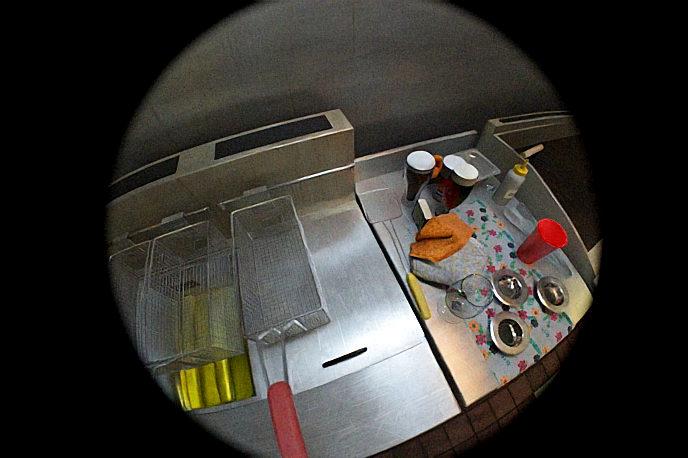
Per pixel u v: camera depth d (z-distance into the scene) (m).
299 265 0.631
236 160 0.494
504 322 0.532
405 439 0.398
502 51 0.711
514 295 0.572
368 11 0.508
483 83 0.819
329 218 0.724
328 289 0.589
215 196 0.547
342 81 0.649
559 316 0.530
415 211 0.709
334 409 0.437
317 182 0.641
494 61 0.744
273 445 0.392
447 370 0.487
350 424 0.419
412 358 0.491
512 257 0.637
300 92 0.632
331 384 0.466
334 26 0.517
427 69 0.703
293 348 0.508
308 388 0.459
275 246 0.652
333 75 0.625
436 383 0.458
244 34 0.458
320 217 0.731
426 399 0.441
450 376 0.480
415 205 0.705
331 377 0.471
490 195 0.787
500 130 0.808
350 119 0.766
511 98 0.932
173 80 0.466
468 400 0.444
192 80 0.491
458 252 0.575
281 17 0.458
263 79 0.565
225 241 0.688
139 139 0.534
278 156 0.528
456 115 0.915
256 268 0.629
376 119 0.802
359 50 0.588
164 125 0.544
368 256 0.641
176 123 0.557
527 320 0.534
